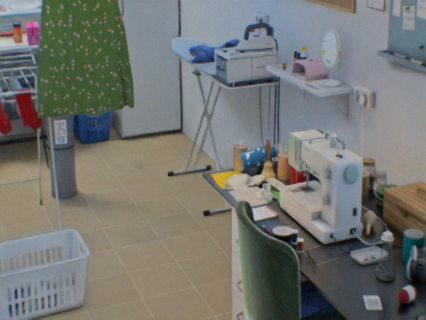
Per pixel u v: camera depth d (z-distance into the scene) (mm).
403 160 3737
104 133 6798
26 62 6931
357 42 4028
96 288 4325
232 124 5850
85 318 4025
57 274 3989
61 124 5434
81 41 3945
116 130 7036
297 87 4635
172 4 6703
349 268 2787
